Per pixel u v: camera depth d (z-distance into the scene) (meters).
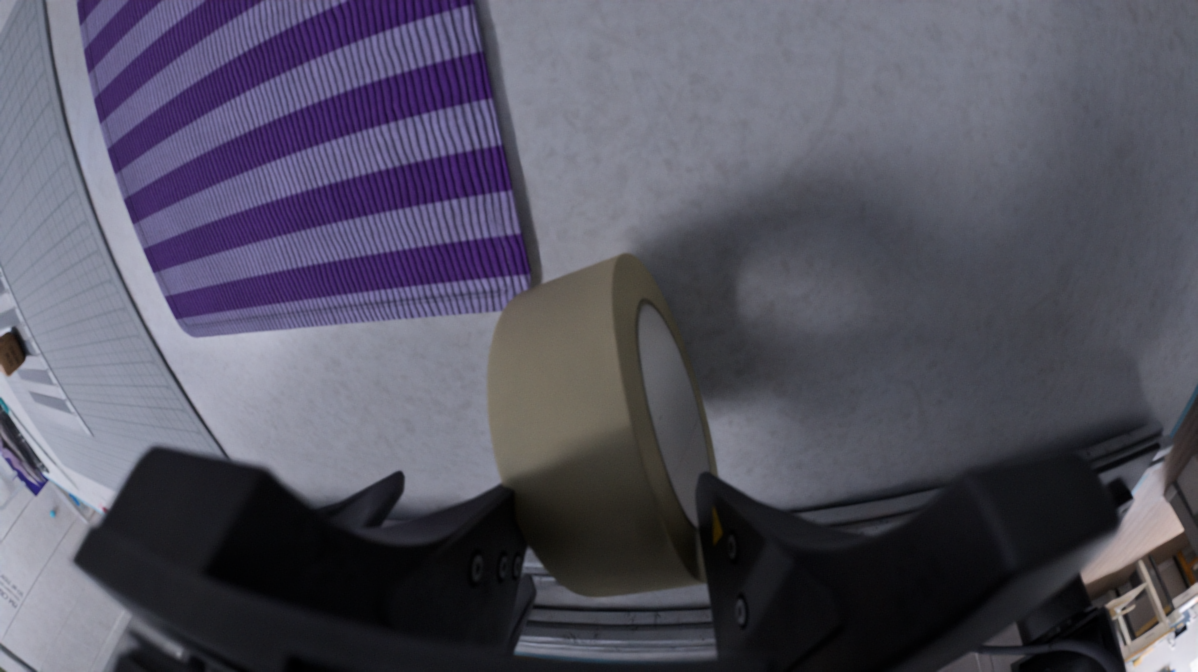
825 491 0.252
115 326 0.268
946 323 0.181
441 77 0.153
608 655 0.445
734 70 0.142
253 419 0.295
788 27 0.130
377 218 0.189
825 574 0.054
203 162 0.181
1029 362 0.182
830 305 0.187
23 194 0.205
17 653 0.768
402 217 0.188
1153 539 1.702
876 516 0.239
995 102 0.123
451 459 0.277
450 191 0.179
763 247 0.178
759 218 0.171
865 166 0.152
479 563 0.087
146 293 0.244
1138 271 0.135
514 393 0.120
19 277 0.270
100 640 1.367
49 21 0.125
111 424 0.374
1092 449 0.198
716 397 0.223
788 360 0.205
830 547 0.054
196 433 0.323
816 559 0.057
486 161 0.170
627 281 0.142
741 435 0.234
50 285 0.262
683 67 0.145
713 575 0.112
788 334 0.198
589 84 0.153
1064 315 0.163
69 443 0.489
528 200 0.181
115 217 0.211
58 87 0.155
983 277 0.165
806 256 0.177
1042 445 0.212
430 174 0.176
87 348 0.299
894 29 0.121
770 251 0.178
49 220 0.217
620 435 0.106
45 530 1.250
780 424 0.227
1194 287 0.122
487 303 0.206
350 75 0.154
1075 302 0.158
